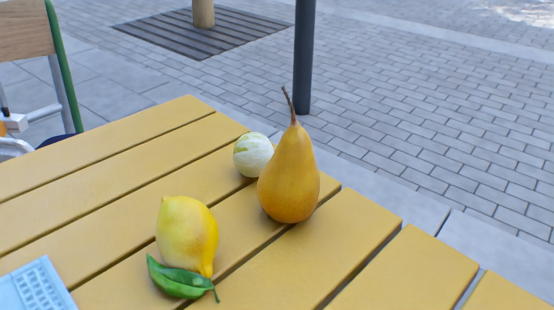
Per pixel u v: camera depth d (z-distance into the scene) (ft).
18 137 6.756
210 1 11.680
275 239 1.440
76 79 8.740
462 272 1.294
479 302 1.202
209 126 2.032
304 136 1.347
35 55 3.247
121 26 11.885
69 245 1.357
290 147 1.339
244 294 1.210
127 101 7.923
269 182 1.379
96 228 1.426
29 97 7.986
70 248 1.346
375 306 1.184
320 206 1.548
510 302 1.204
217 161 1.780
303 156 1.347
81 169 1.739
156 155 1.810
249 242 1.384
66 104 5.219
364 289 1.233
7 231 1.405
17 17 3.087
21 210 1.495
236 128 2.020
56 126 7.077
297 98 7.471
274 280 1.254
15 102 7.798
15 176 1.664
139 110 7.625
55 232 1.406
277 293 1.215
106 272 1.267
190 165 1.751
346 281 1.293
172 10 13.445
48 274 1.242
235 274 1.270
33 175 1.671
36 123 7.150
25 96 8.019
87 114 7.457
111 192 1.591
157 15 12.917
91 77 8.843
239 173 1.710
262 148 1.605
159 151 1.837
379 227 1.457
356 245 1.382
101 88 8.390
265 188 1.388
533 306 1.194
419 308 1.181
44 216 1.471
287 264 1.308
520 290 1.241
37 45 3.227
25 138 6.734
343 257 1.337
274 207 1.377
